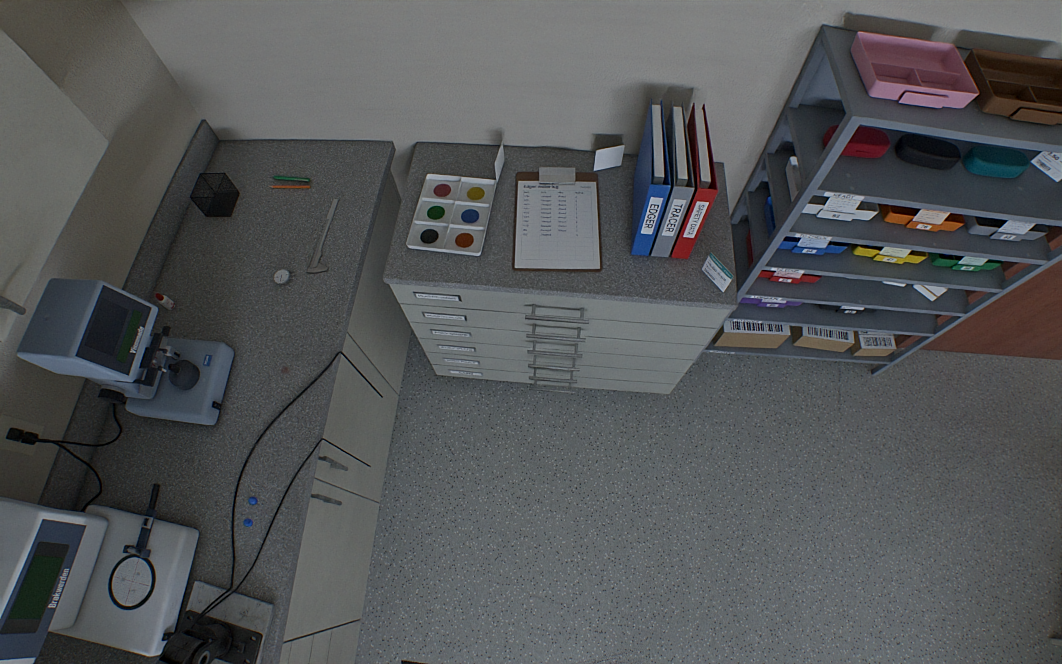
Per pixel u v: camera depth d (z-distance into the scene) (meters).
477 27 1.226
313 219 1.501
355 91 1.444
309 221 1.499
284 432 1.237
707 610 1.816
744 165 1.554
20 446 1.021
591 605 1.843
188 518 1.147
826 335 1.994
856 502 1.954
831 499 1.966
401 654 1.780
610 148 1.474
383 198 1.703
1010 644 1.693
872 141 1.181
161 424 1.247
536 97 1.415
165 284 1.425
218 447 1.222
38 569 0.796
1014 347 2.092
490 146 1.596
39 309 0.926
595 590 1.866
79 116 0.803
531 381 2.085
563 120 1.482
